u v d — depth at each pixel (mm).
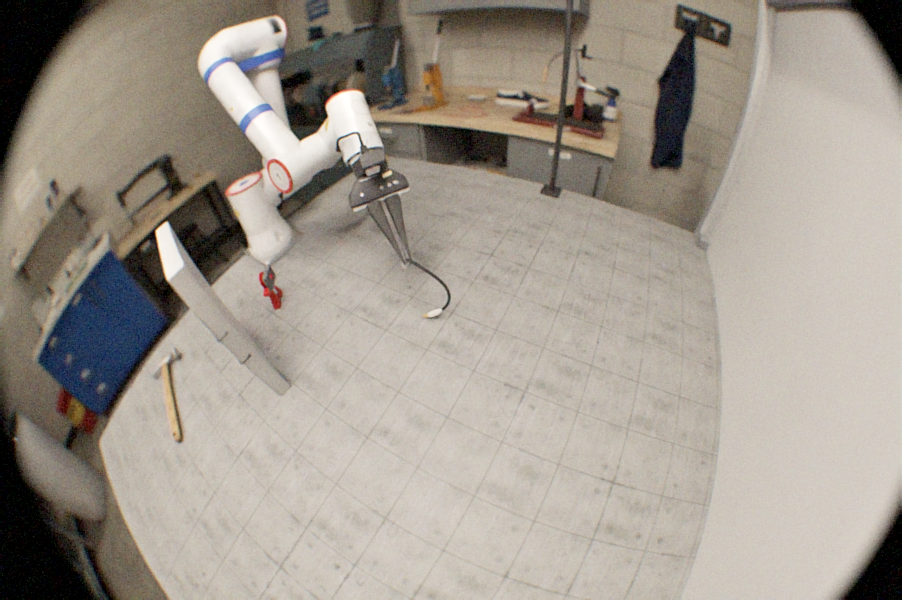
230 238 2246
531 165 1234
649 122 1248
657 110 1127
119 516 497
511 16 1155
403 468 402
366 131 468
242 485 350
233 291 665
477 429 444
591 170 1110
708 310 578
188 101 1321
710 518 278
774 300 341
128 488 252
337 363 527
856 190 125
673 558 258
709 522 274
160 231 325
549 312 596
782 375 268
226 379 490
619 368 502
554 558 299
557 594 258
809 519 90
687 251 724
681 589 213
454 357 535
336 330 578
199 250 1998
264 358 455
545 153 1160
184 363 506
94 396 809
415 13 1084
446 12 1128
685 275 659
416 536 330
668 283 641
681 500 323
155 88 970
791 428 205
